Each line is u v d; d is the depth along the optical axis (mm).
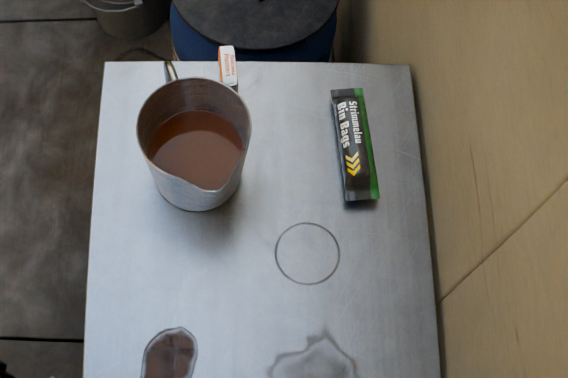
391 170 1141
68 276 1901
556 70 678
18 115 2074
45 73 2133
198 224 1086
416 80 1228
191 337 1020
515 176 791
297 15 1532
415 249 1093
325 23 1534
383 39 1492
